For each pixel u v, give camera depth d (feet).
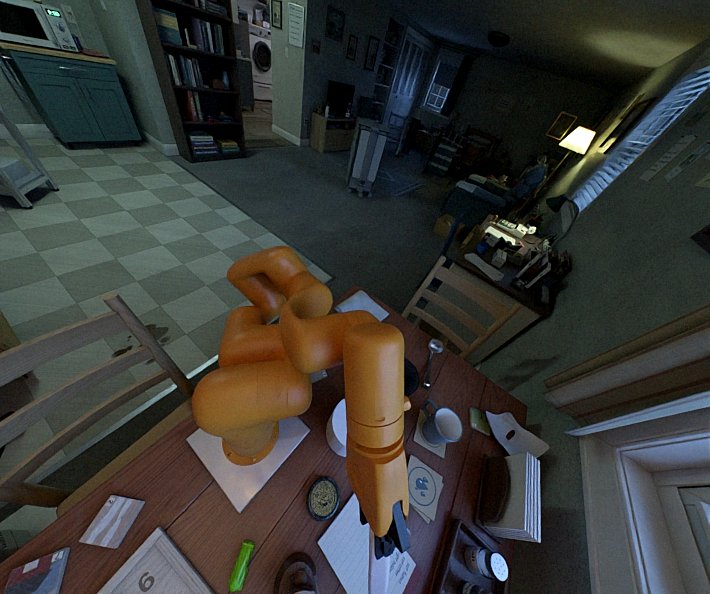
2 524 2.596
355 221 9.606
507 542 1.767
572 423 2.326
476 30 12.866
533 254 5.376
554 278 4.320
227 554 1.395
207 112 9.609
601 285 3.351
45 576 1.180
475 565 1.520
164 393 3.891
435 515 1.769
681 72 6.212
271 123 16.178
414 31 16.446
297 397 1.141
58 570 1.201
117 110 8.210
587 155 10.243
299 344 0.921
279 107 13.827
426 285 3.638
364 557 1.510
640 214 3.629
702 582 1.259
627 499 1.564
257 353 1.361
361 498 0.952
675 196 3.160
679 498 1.528
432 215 12.115
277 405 1.106
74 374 3.770
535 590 1.708
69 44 6.807
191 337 4.652
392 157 18.092
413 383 1.870
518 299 4.213
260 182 9.853
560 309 3.931
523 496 1.613
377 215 10.499
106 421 3.479
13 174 5.647
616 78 12.276
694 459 1.521
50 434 3.241
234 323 1.506
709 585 1.236
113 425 3.460
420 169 17.743
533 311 4.224
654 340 1.554
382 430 0.835
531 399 3.111
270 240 7.371
